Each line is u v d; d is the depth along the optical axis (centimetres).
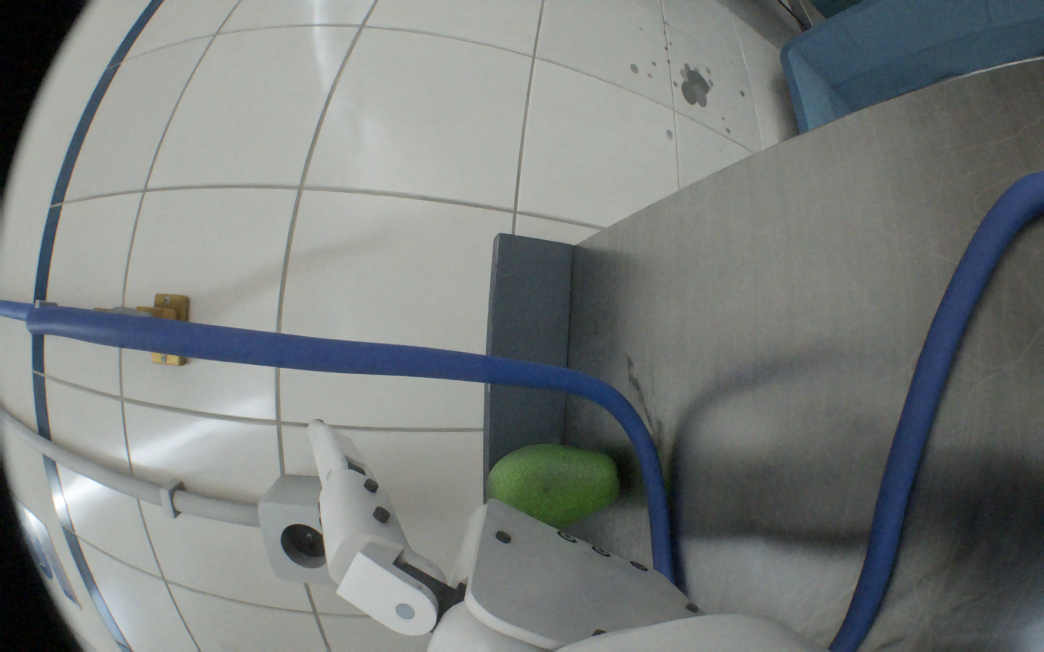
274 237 22.3
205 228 19.0
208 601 15.3
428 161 28.2
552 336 30.6
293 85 21.8
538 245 30.2
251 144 20.5
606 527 23.4
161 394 16.5
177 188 17.0
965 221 6.0
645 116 39.1
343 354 9.6
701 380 16.8
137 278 15.1
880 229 9.0
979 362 5.7
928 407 6.7
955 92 5.2
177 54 13.2
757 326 14.0
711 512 15.1
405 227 27.5
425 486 27.5
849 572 8.4
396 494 26.4
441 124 28.7
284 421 22.6
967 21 16.9
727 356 15.4
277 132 21.7
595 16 36.7
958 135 5.6
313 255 24.0
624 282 23.8
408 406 27.3
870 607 6.5
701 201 17.3
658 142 39.7
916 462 6.9
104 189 11.0
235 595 17.3
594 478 20.7
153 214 15.7
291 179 22.8
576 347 29.9
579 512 20.6
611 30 37.7
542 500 20.4
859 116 9.0
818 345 11.3
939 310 6.6
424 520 27.2
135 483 12.4
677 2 44.5
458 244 29.5
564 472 20.9
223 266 20.1
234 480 19.7
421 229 28.1
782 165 12.6
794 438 11.8
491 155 30.8
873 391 9.1
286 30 20.3
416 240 27.9
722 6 51.1
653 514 17.3
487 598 5.1
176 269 17.6
